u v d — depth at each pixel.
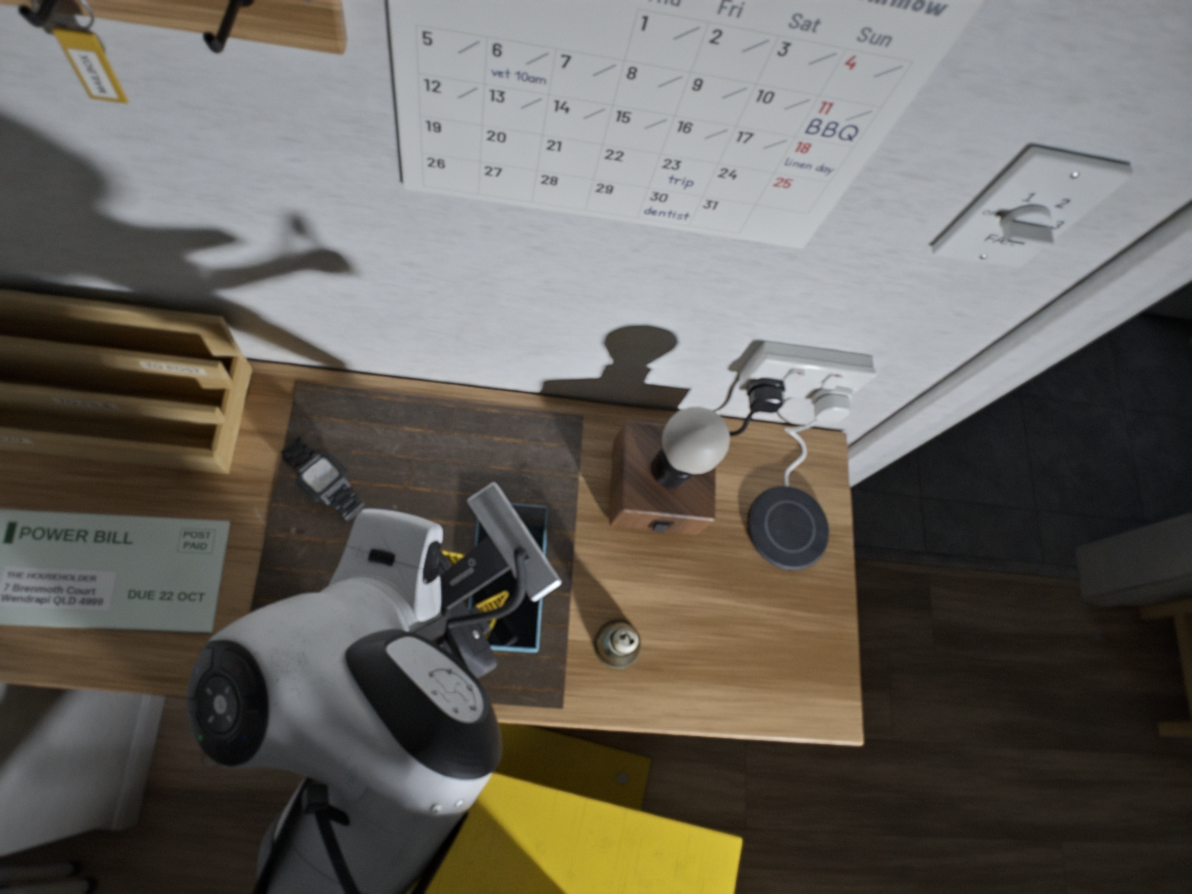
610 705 0.795
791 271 0.639
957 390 0.785
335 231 0.626
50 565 0.752
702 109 0.473
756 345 0.762
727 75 0.447
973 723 1.669
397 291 0.709
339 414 0.851
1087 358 2.048
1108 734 1.708
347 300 0.730
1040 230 0.535
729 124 0.483
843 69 0.437
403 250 0.646
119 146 0.544
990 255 0.585
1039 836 1.609
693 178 0.532
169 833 1.372
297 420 0.841
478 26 0.426
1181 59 0.419
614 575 0.840
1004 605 1.773
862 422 0.924
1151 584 1.630
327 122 0.511
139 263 0.689
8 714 0.950
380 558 0.564
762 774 1.566
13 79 0.488
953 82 0.447
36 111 0.514
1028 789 1.639
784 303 0.686
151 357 0.739
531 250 0.635
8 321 0.761
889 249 0.602
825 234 0.590
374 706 0.443
